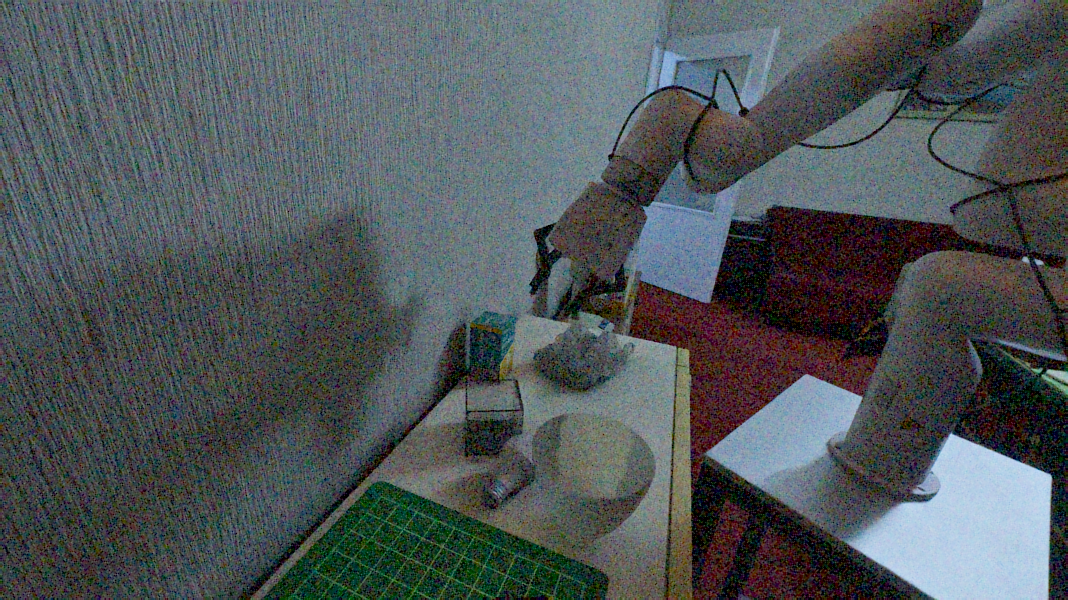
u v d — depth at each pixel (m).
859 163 3.248
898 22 0.444
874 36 0.449
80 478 0.268
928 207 3.189
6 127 0.211
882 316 1.734
